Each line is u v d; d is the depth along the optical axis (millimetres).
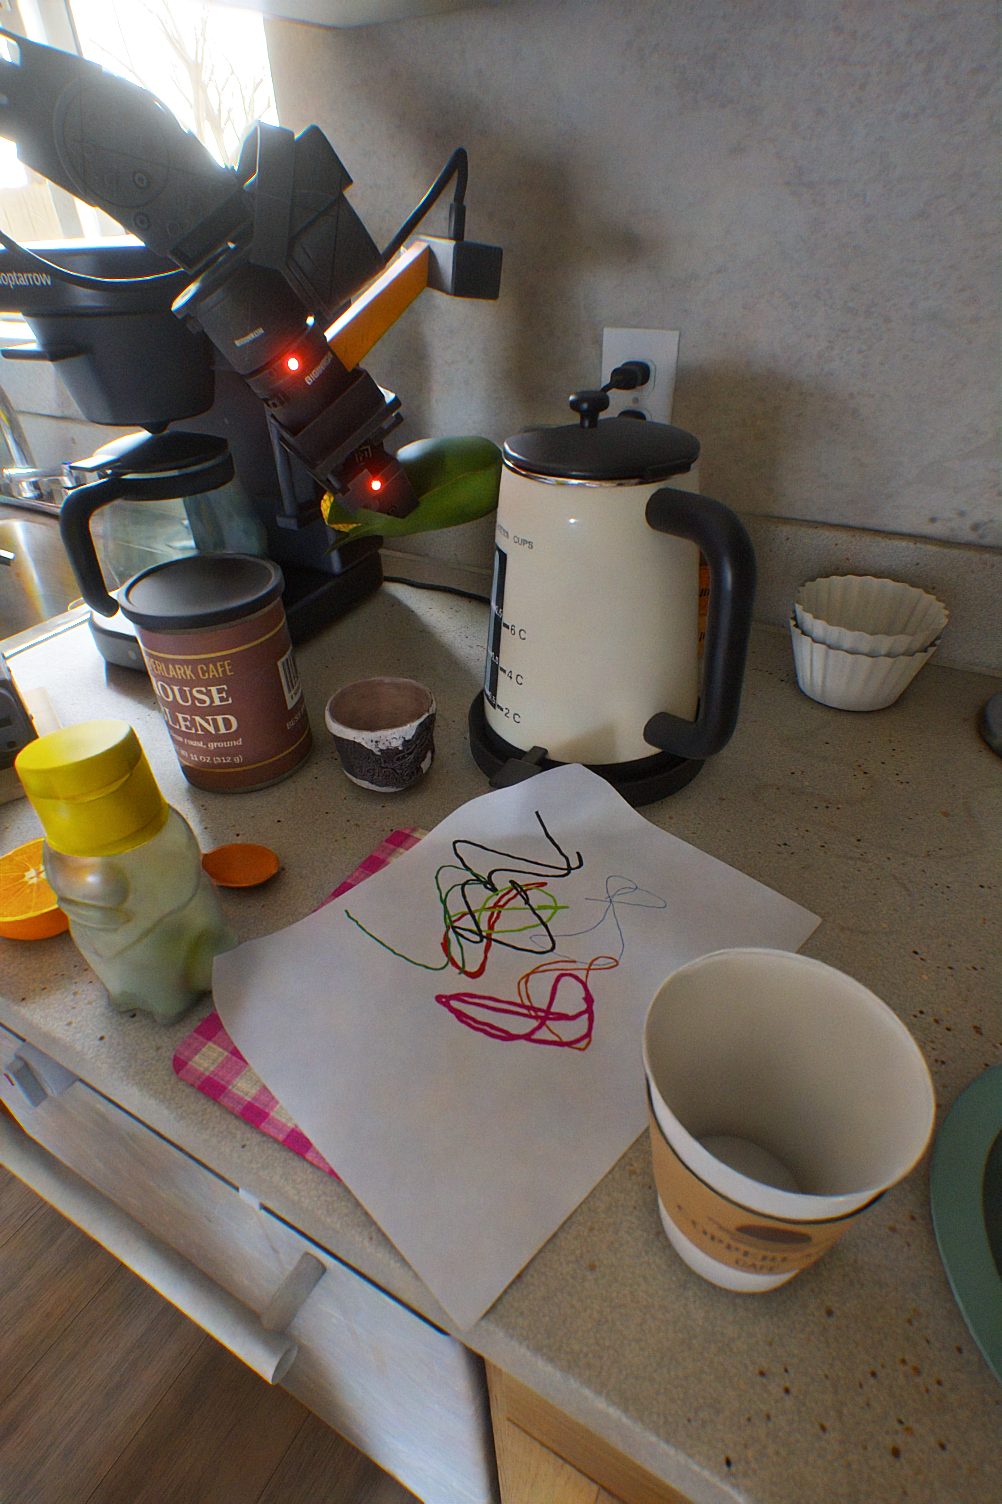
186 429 732
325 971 417
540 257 677
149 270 507
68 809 320
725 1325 285
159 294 517
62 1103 645
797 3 513
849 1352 277
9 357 534
